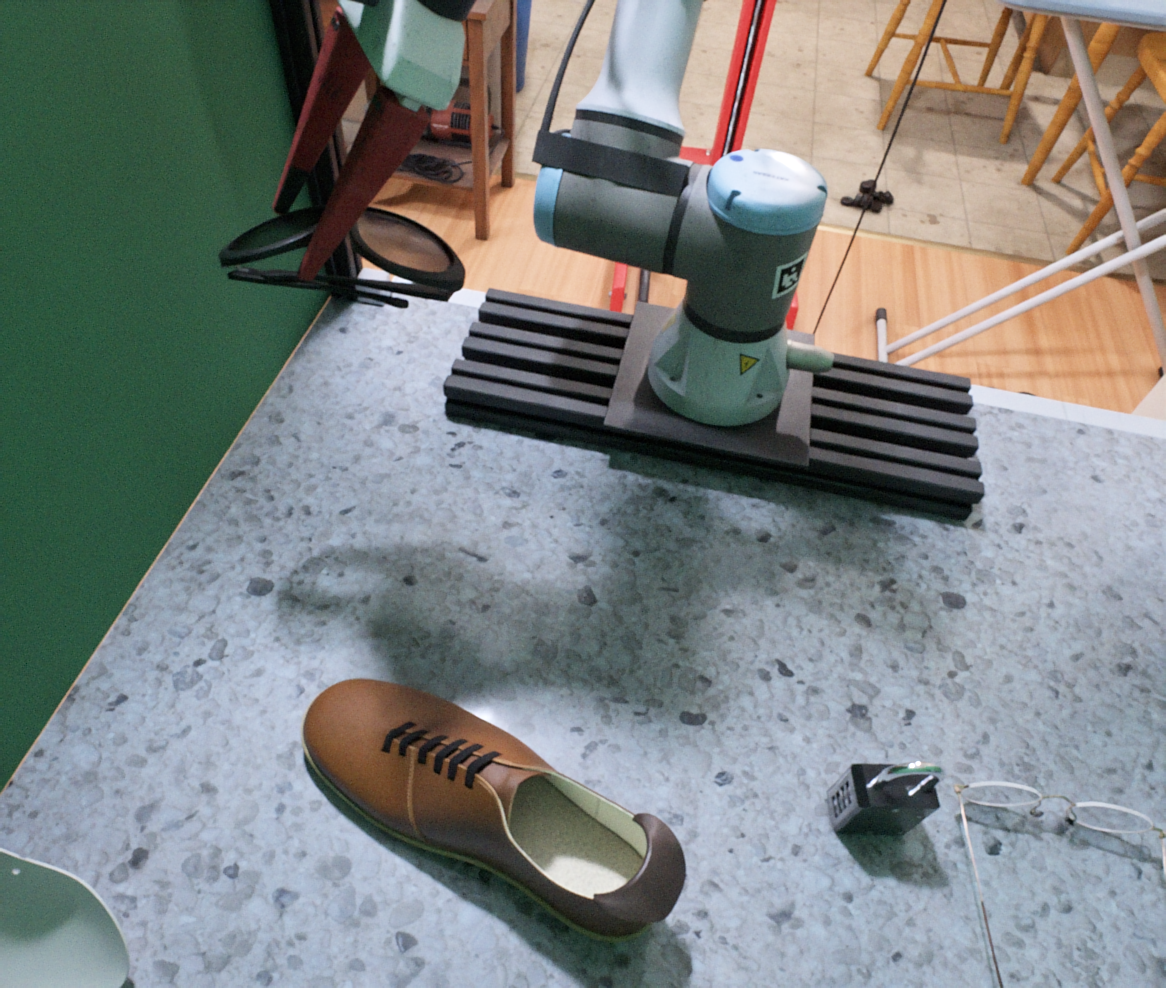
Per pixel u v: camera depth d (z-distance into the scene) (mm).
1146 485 775
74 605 577
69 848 526
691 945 510
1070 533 733
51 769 556
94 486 571
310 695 599
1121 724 619
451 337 853
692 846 547
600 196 629
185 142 589
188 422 668
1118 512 752
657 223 625
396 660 620
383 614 644
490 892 523
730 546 704
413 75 398
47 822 535
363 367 818
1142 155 2095
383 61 394
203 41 585
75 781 552
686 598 669
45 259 485
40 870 452
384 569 671
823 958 509
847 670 635
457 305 886
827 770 585
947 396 778
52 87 463
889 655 646
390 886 522
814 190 600
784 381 729
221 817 543
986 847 557
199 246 632
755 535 713
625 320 823
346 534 690
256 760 567
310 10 669
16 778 551
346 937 502
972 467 722
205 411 689
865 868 544
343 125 2400
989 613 675
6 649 521
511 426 774
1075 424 822
